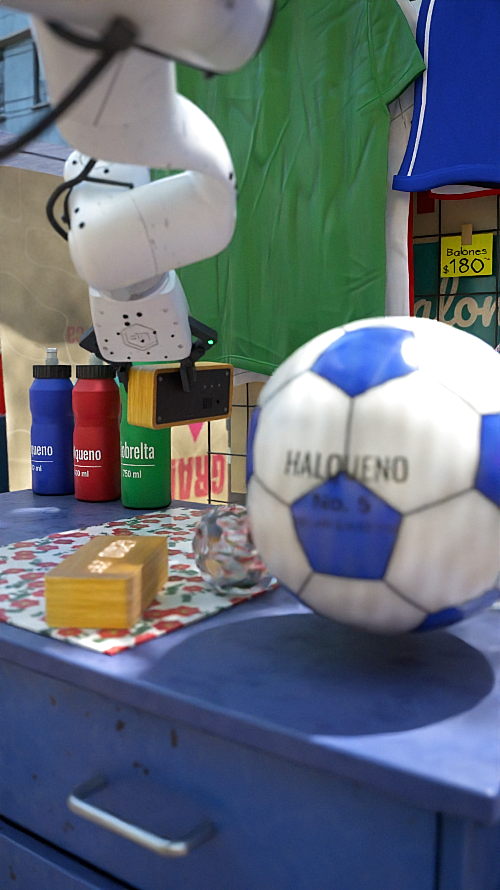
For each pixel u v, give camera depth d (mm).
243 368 1338
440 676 515
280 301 1289
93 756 565
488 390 468
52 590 599
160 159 539
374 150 1170
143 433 1092
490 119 1074
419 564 455
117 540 723
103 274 643
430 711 463
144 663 539
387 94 1155
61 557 824
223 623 624
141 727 532
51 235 3313
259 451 501
